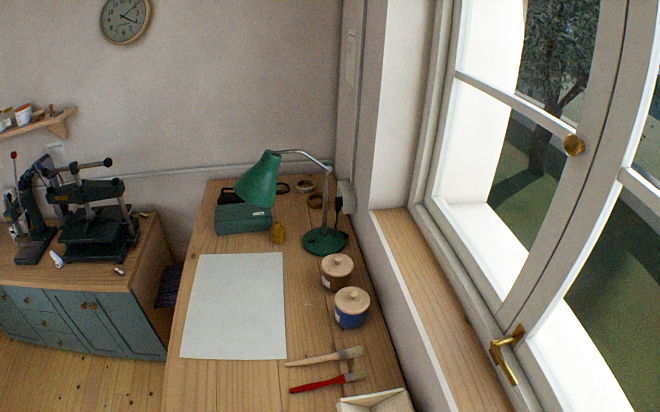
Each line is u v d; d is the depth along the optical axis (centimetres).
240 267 103.3
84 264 114.4
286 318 88.3
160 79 118.3
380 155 93.0
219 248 110.5
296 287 98.5
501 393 51.5
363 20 87.7
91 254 113.9
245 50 120.7
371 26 83.4
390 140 90.8
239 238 115.9
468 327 66.3
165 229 161.5
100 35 97.8
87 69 104.3
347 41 114.1
